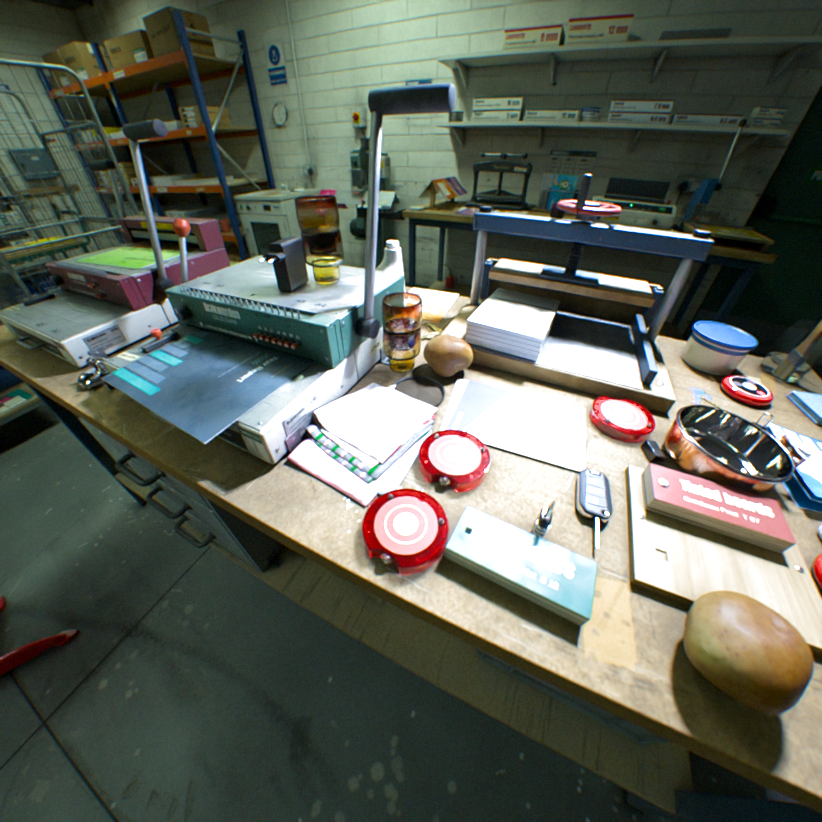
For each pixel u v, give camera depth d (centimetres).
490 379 61.0
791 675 20.5
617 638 28.2
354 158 216.8
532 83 188.0
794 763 21.0
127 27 275.4
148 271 70.9
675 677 25.6
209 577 110.4
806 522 36.5
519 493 41.3
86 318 68.2
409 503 38.2
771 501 35.2
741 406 54.5
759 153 161.6
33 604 100.6
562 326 71.3
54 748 73.9
